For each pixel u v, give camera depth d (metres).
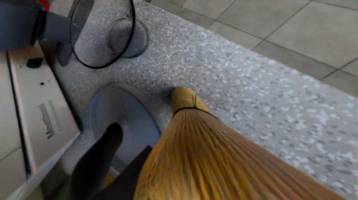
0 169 0.103
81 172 0.071
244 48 0.084
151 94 0.124
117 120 0.132
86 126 0.186
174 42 0.113
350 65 0.455
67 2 0.252
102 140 0.097
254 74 0.080
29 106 0.161
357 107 0.058
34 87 0.190
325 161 0.062
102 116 0.155
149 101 0.121
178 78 0.109
